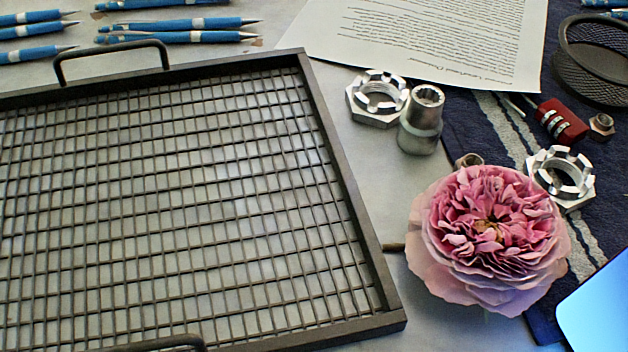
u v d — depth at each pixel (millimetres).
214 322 303
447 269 307
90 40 468
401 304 301
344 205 361
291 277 323
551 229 301
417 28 481
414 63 448
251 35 464
